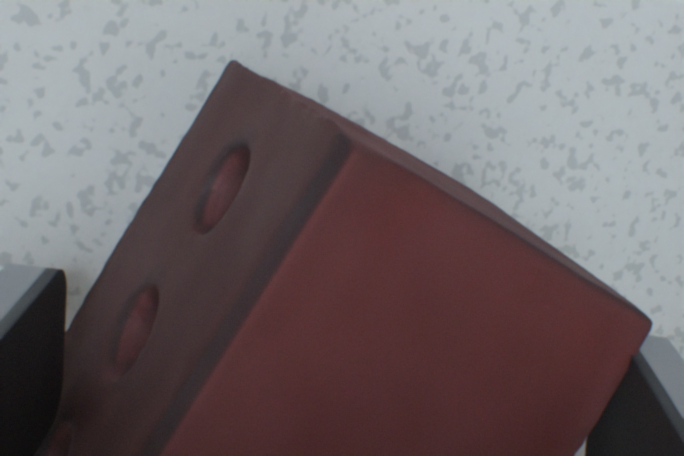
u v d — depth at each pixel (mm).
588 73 175
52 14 147
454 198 116
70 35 149
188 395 114
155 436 114
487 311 122
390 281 117
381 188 113
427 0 163
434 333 120
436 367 122
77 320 159
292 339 115
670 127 183
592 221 184
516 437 129
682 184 187
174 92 155
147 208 155
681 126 184
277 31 157
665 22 177
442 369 122
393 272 116
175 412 114
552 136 177
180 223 140
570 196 181
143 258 145
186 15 153
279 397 117
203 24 154
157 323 129
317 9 158
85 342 149
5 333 116
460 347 122
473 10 166
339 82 163
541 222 181
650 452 119
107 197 157
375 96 165
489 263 120
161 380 119
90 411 134
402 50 164
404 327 119
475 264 119
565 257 145
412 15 163
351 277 115
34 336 128
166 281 134
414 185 114
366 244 115
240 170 140
